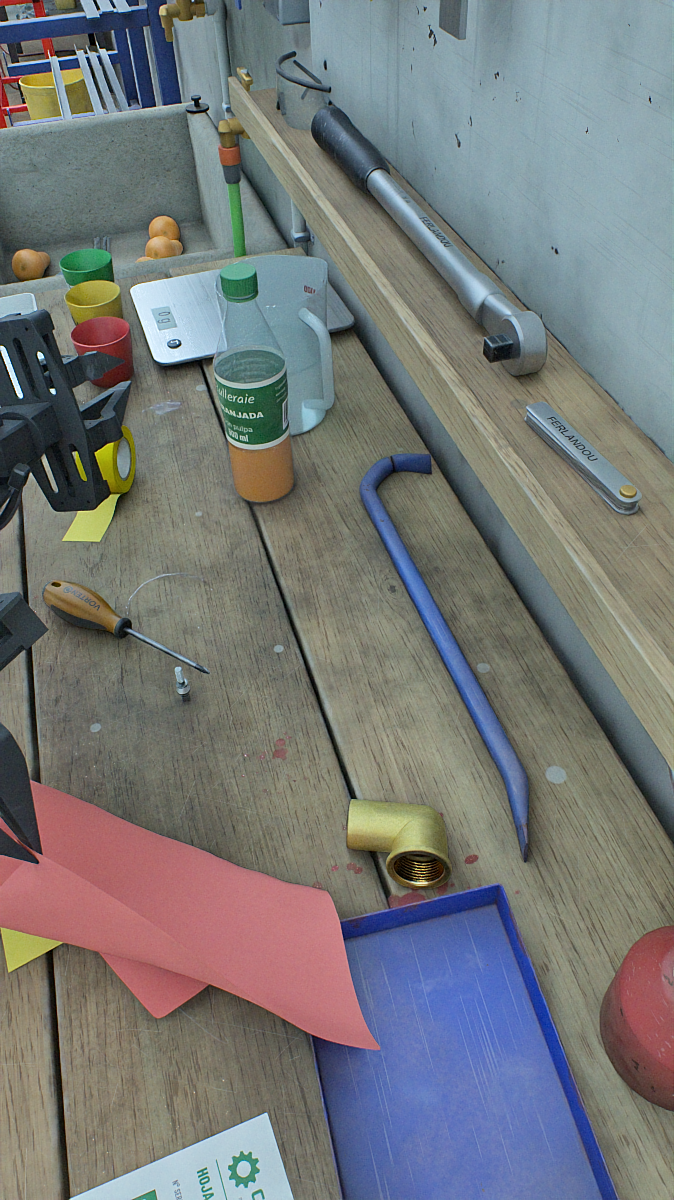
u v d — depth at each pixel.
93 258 1.170
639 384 0.498
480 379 0.548
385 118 0.794
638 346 0.490
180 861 0.563
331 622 0.756
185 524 0.854
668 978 0.452
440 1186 0.465
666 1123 0.483
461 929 0.563
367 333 1.131
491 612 0.758
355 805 0.592
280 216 1.483
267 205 1.569
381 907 0.577
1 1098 0.504
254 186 1.647
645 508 0.457
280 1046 0.519
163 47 2.205
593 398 0.529
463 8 0.527
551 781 0.639
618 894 0.577
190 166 1.935
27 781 0.413
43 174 1.858
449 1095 0.496
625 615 0.382
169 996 0.531
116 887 0.536
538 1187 0.463
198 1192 0.467
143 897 0.538
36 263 1.803
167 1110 0.497
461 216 0.683
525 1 0.516
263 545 0.860
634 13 0.423
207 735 0.678
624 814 0.618
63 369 0.632
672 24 0.399
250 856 0.606
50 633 0.759
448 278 0.604
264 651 0.736
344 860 0.601
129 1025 0.530
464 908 0.568
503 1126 0.484
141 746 0.673
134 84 3.588
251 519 0.857
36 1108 0.499
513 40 0.541
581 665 0.734
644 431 0.504
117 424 0.680
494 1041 0.515
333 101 0.936
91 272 1.119
